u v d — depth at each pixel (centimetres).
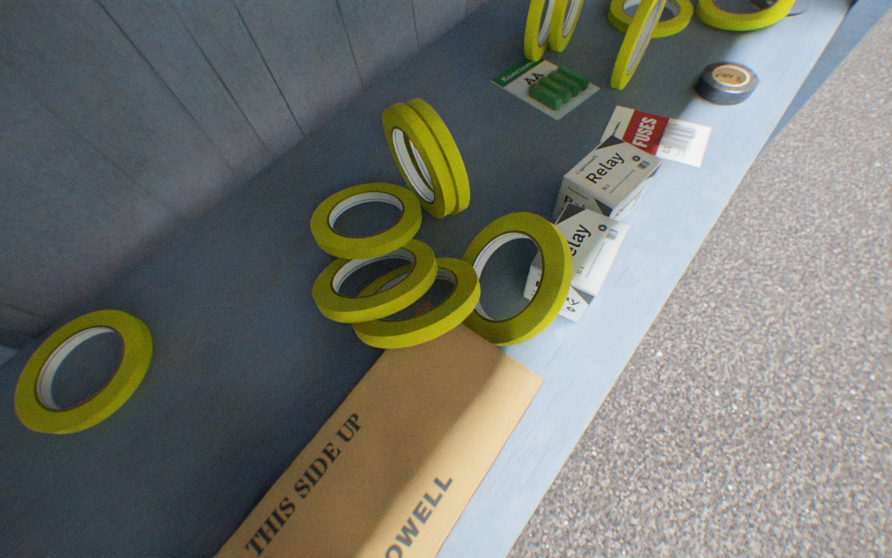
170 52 38.5
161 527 27.6
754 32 50.2
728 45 49.3
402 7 57.5
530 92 46.9
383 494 23.1
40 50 31.6
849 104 85.3
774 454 53.4
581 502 52.6
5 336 36.2
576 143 43.0
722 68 44.5
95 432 31.5
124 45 35.5
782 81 45.1
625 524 50.9
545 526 51.6
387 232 34.9
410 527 22.2
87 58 34.0
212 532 27.1
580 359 30.9
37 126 33.9
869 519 48.9
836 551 47.7
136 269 39.7
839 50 53.1
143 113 39.5
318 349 33.4
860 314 62.0
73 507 28.8
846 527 48.7
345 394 31.2
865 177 75.2
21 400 32.2
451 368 26.6
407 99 49.7
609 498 52.6
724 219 73.3
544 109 46.1
